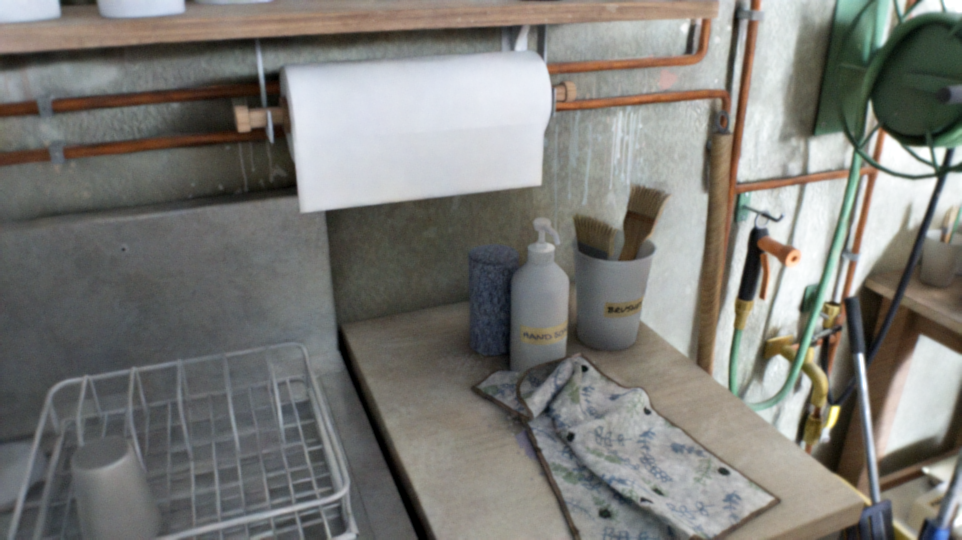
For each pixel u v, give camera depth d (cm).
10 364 85.2
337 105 69.2
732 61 113.4
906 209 144.4
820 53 119.7
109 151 81.6
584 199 113.0
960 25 96.9
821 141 127.7
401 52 93.0
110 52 80.3
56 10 60.4
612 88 107.1
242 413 88.7
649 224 96.6
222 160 89.8
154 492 75.8
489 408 85.6
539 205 110.4
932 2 124.9
